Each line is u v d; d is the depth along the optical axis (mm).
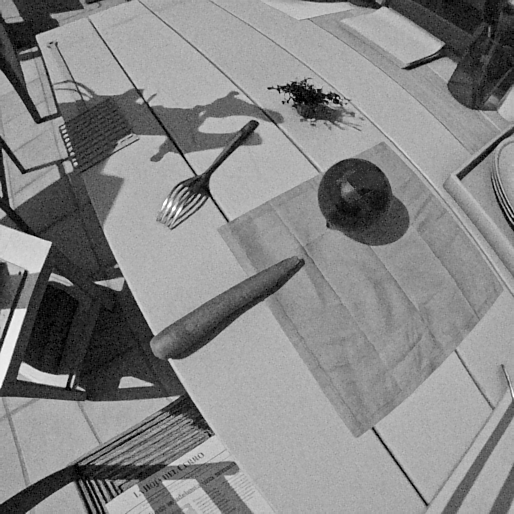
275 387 314
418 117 479
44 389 686
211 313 319
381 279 361
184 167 418
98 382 977
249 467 279
